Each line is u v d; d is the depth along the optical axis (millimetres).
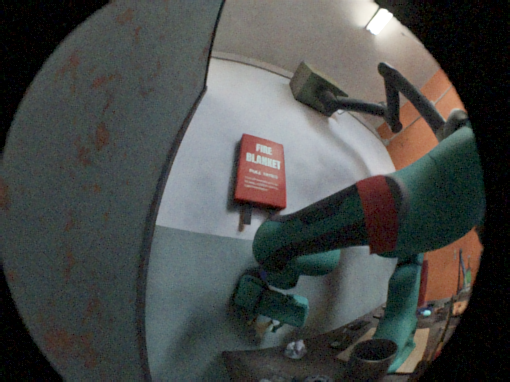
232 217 471
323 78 623
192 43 235
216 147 538
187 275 384
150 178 340
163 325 313
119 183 203
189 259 399
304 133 722
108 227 184
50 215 62
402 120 943
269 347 342
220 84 702
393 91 318
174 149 450
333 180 663
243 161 499
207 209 458
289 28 626
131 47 79
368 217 100
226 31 734
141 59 117
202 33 242
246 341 354
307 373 184
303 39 713
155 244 385
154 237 390
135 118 191
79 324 72
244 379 186
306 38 691
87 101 72
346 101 622
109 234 188
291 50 879
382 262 620
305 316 280
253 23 631
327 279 489
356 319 437
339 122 961
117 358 122
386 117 541
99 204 155
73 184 95
